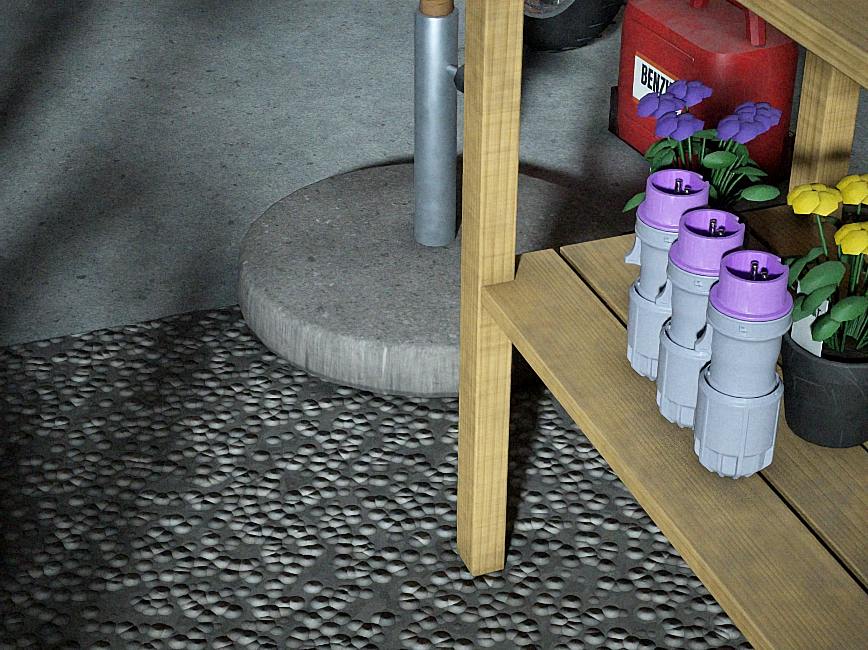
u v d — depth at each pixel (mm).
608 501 1722
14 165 2365
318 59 2695
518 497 1727
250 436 1815
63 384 1897
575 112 2530
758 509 1190
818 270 1184
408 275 1968
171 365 1932
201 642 1540
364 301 1926
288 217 2102
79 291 2072
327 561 1638
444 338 1867
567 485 1745
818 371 1212
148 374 1916
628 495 1731
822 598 1110
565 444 1806
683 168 1342
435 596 1596
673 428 1274
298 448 1797
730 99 2217
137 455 1784
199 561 1637
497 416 1531
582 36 2587
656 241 1257
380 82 2620
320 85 2608
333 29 2804
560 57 2709
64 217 2235
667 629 1559
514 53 1351
